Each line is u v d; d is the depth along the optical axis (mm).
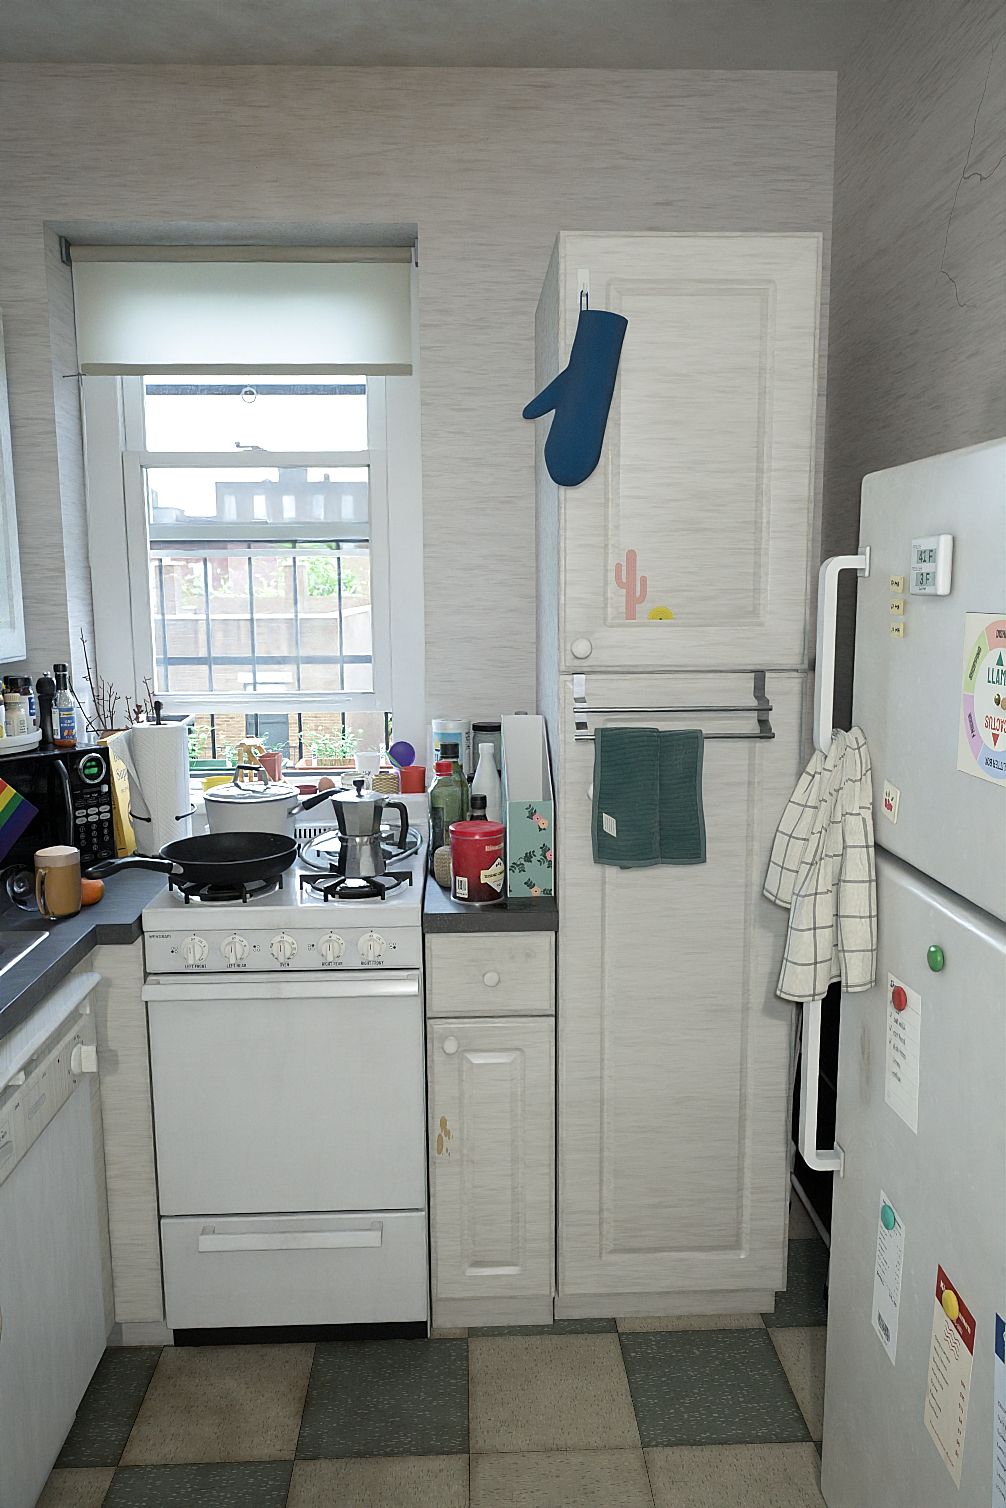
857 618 1506
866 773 1467
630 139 2450
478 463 2542
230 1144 2085
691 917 2087
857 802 1461
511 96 2427
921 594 1257
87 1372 1896
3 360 2370
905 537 1340
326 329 2614
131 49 2325
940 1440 1272
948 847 1233
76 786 2305
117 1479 1892
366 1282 2138
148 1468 1915
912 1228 1346
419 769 2735
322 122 2421
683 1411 2038
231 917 2022
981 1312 1167
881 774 1427
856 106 2333
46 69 2384
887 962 1414
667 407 1945
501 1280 2185
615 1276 2193
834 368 2489
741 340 1933
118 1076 2066
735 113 2450
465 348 2503
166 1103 2068
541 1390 2094
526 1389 2097
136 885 2223
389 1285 2141
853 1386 1559
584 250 1901
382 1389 2100
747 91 2444
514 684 2622
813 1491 1856
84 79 2390
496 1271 2185
